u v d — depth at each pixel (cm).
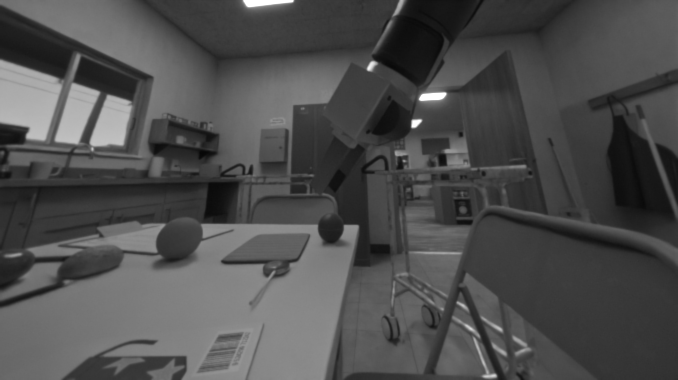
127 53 225.5
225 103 345.1
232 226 71.5
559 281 36.7
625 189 199.8
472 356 111.7
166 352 18.7
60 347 19.5
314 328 22.0
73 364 17.6
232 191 306.8
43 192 123.8
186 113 295.9
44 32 173.6
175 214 207.6
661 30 181.1
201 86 325.4
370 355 113.5
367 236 233.1
